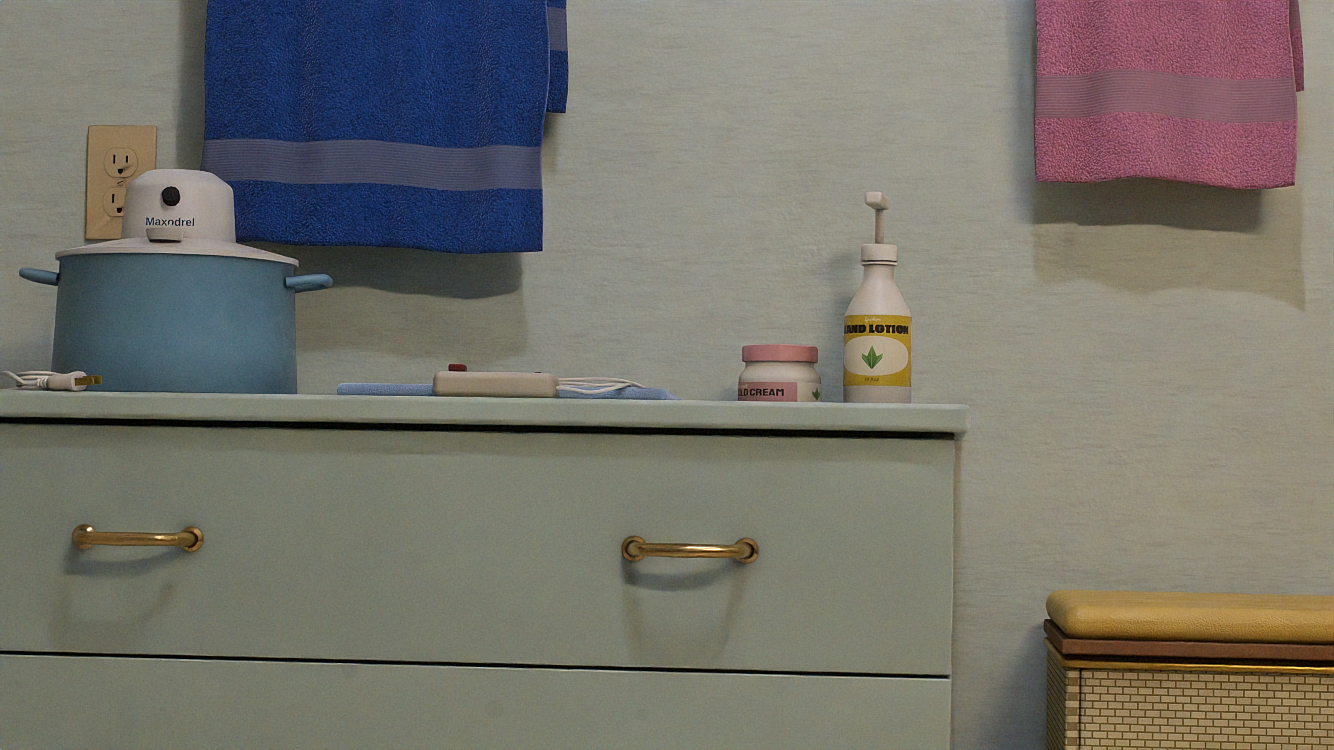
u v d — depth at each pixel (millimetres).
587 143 2464
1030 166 2421
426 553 2057
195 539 2070
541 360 2459
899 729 2013
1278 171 2316
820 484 2028
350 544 2064
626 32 2465
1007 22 2429
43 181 2517
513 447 2054
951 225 2426
